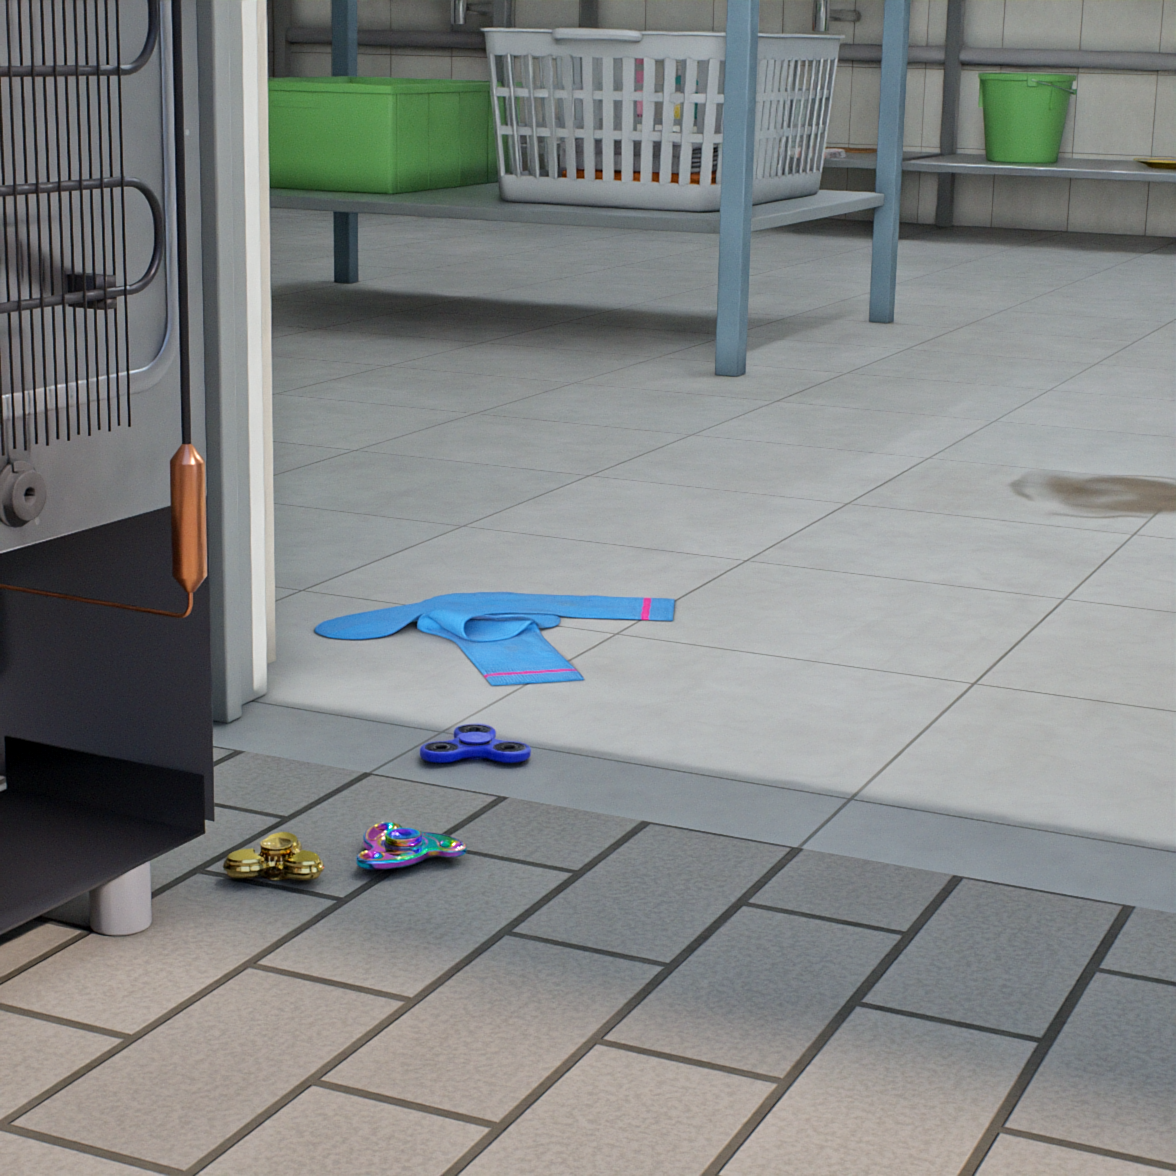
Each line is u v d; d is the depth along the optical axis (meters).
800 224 5.840
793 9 5.966
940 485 2.471
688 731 1.583
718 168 3.317
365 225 5.548
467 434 2.722
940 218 5.858
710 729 1.588
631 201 3.359
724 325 3.208
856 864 1.335
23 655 1.287
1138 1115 1.030
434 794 1.442
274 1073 1.054
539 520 2.253
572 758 1.519
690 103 3.277
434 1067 1.063
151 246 1.134
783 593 1.979
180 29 1.094
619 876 1.309
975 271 4.751
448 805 1.422
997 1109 1.033
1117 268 4.876
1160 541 2.216
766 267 4.745
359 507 2.297
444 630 1.826
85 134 1.078
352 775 1.475
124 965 1.171
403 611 1.883
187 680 1.235
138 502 1.151
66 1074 1.049
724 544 2.164
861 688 1.696
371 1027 1.104
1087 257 5.110
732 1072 1.065
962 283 4.513
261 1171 0.964
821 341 3.615
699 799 1.443
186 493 1.142
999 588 2.013
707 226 3.206
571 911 1.255
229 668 1.571
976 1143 1.001
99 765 1.275
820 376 3.243
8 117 1.030
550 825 1.390
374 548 2.118
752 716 1.621
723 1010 1.132
